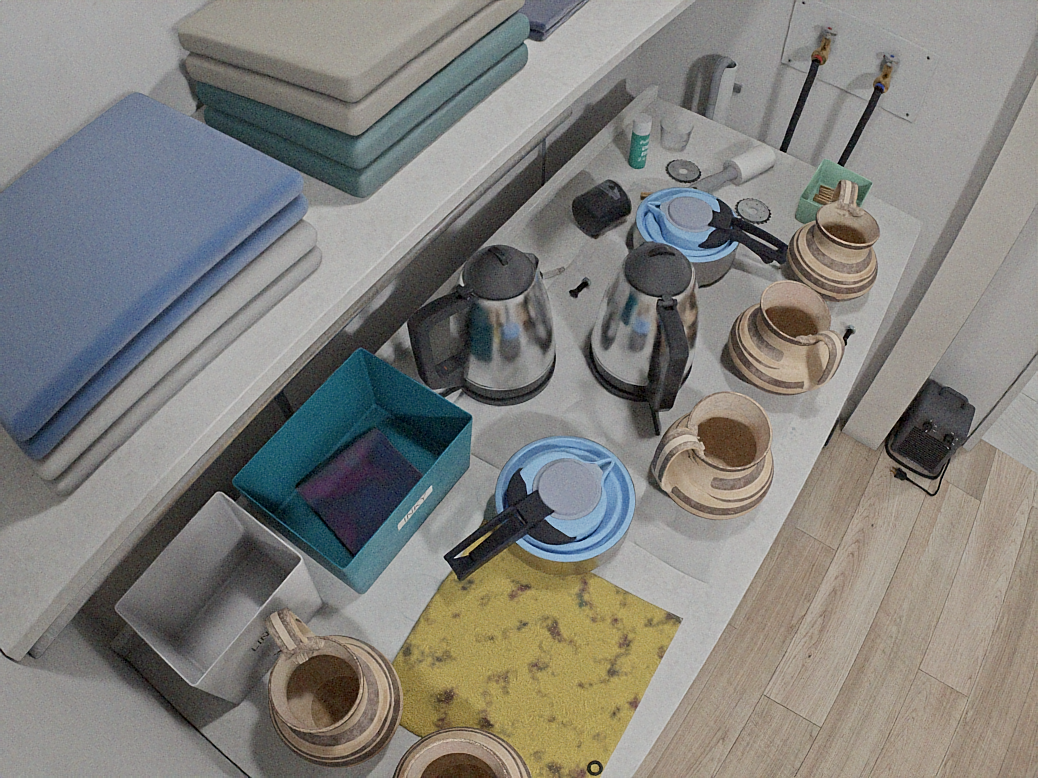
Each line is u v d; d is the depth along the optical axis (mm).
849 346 1230
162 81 726
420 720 907
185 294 541
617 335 1082
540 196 1375
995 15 1147
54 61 598
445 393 1166
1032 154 1251
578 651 959
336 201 697
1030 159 1261
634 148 1423
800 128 1633
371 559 948
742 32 1540
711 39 1601
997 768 1623
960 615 1871
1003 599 1888
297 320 619
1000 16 1142
